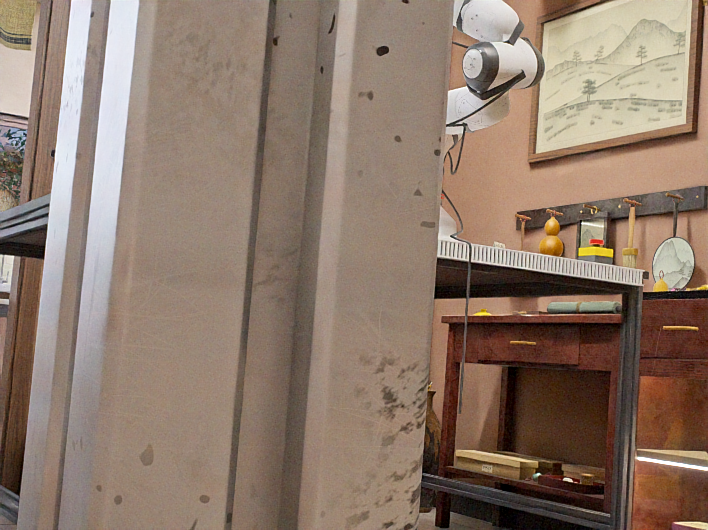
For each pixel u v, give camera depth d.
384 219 0.127
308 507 0.121
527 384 4.167
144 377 0.113
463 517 4.352
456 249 2.610
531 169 4.297
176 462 0.114
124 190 0.114
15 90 6.786
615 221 3.842
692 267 3.436
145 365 0.113
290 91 0.130
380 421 0.125
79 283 0.134
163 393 0.114
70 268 0.134
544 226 4.163
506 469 3.765
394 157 0.128
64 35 4.023
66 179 0.139
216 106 0.118
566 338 3.520
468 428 4.468
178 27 0.116
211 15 0.118
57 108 3.998
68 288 0.134
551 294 3.250
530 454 4.104
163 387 0.114
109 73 0.124
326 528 0.122
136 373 0.112
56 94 3.998
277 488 0.127
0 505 2.472
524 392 4.177
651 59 3.762
